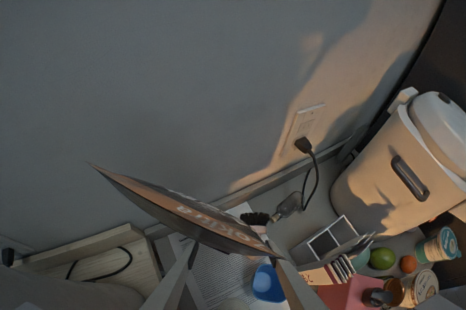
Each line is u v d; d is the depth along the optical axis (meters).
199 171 0.281
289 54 0.189
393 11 0.198
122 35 0.103
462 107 0.265
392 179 0.273
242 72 0.181
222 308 0.301
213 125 0.220
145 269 0.296
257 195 0.463
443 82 0.294
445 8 0.207
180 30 0.121
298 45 0.184
